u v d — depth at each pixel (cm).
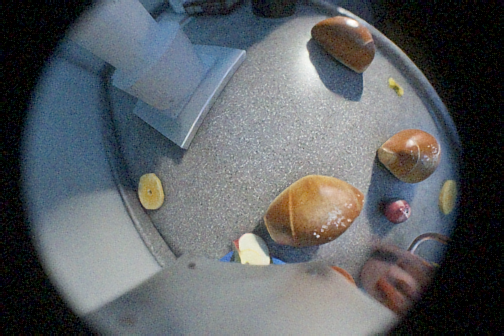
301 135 14.3
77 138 14.0
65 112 12.3
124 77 10.2
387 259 8.2
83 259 6.9
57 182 8.1
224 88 16.8
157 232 18.8
